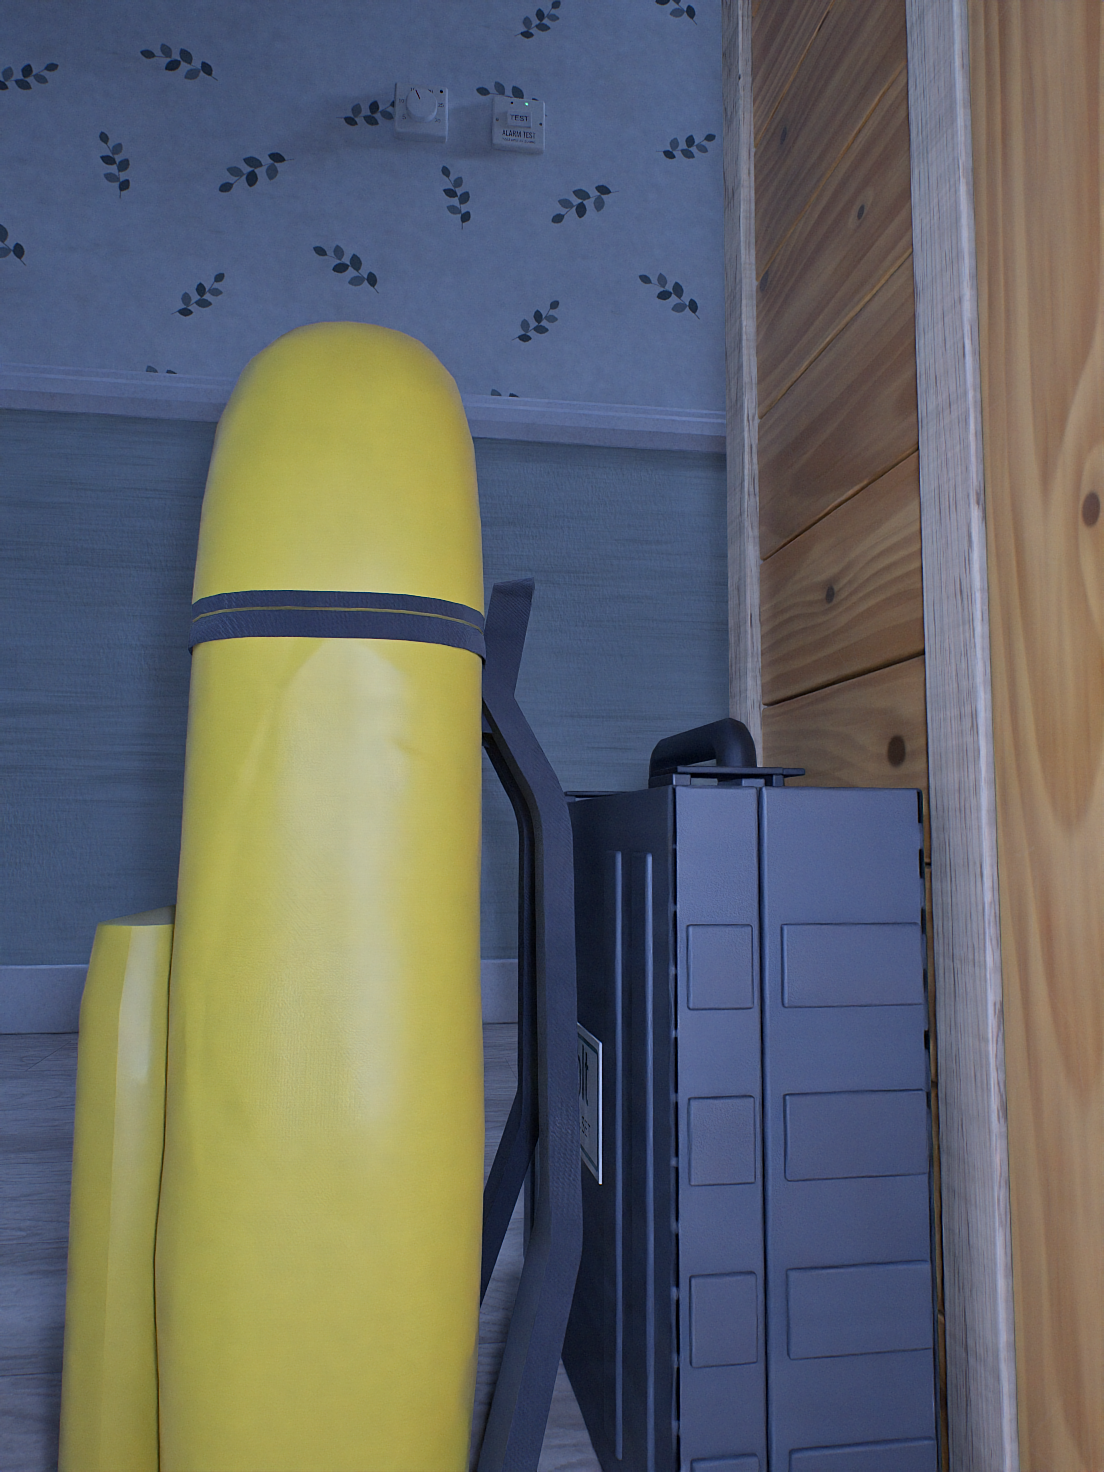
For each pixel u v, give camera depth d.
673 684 1.723
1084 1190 0.331
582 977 0.531
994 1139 0.377
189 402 1.629
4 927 1.534
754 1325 0.370
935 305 0.430
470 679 0.382
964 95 0.416
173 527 1.626
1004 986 0.376
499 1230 0.548
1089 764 0.333
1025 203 0.373
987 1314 0.379
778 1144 0.382
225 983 0.343
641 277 1.782
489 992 1.617
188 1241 0.335
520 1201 0.829
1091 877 0.331
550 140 1.781
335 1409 0.327
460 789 0.370
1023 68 0.376
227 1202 0.331
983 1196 0.383
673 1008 0.380
